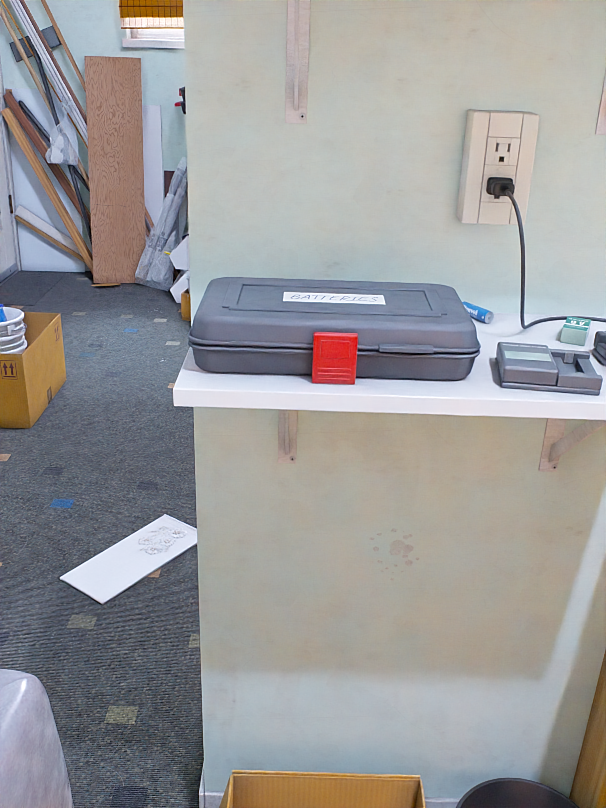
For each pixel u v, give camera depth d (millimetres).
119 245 4137
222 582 1129
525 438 1032
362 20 834
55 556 1998
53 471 2382
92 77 3926
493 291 952
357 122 876
